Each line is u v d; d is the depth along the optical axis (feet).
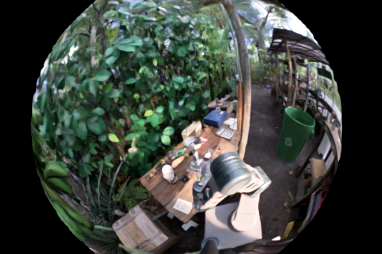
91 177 2.821
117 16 1.272
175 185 1.926
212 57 8.569
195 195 1.223
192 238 2.042
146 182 2.083
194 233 2.230
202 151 2.665
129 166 4.278
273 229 1.120
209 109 6.118
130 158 4.103
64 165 1.147
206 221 1.165
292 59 2.509
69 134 1.452
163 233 1.377
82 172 1.614
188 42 3.484
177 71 5.429
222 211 1.261
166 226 2.055
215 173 0.738
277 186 2.699
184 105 6.098
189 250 1.543
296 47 2.588
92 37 2.600
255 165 4.171
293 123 2.658
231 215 1.069
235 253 0.318
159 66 4.664
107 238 0.880
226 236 0.812
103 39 1.905
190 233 2.254
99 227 0.946
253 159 4.522
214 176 0.745
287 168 3.100
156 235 1.260
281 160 3.673
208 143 2.887
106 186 3.538
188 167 2.298
